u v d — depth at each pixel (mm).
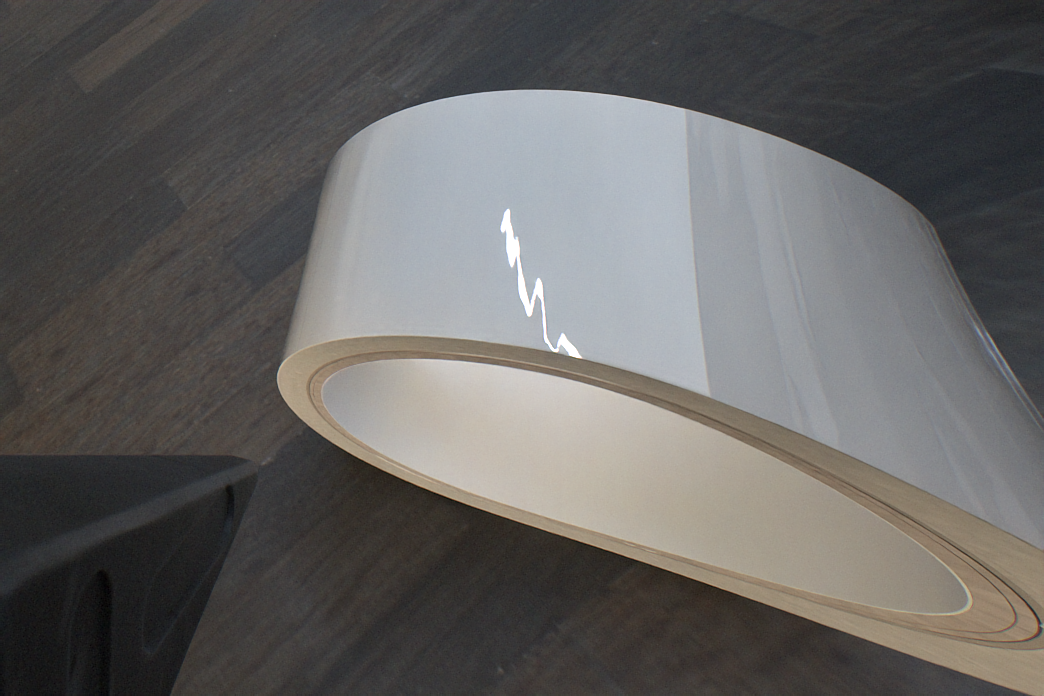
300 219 247
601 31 246
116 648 64
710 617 161
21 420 242
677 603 162
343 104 268
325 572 185
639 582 165
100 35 345
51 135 317
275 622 182
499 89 247
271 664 178
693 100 221
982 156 195
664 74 229
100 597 63
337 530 189
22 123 328
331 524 190
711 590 162
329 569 185
